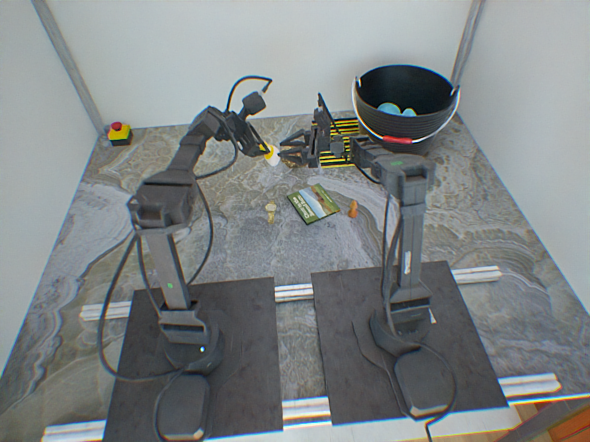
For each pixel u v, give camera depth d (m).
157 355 0.918
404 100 1.495
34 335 1.013
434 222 1.214
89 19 1.287
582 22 0.930
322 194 1.300
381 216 1.239
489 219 1.214
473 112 1.467
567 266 1.051
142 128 1.608
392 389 0.856
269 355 0.917
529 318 0.992
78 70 1.406
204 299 1.023
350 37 1.407
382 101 1.502
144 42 1.357
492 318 0.996
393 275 1.050
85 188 1.379
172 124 1.613
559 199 1.058
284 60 1.450
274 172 1.397
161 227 0.652
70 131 1.369
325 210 1.251
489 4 1.302
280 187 1.345
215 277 1.110
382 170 0.724
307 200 1.284
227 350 0.919
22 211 1.077
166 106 1.549
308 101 1.588
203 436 0.800
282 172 1.396
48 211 1.197
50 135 1.245
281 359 0.946
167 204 0.648
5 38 1.073
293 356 0.950
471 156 1.414
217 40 1.374
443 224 1.208
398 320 0.861
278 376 0.884
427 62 1.507
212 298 1.024
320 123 0.984
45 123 1.223
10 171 1.043
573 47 0.963
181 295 0.756
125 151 1.511
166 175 0.725
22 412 0.888
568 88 0.991
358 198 1.296
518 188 1.234
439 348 0.903
